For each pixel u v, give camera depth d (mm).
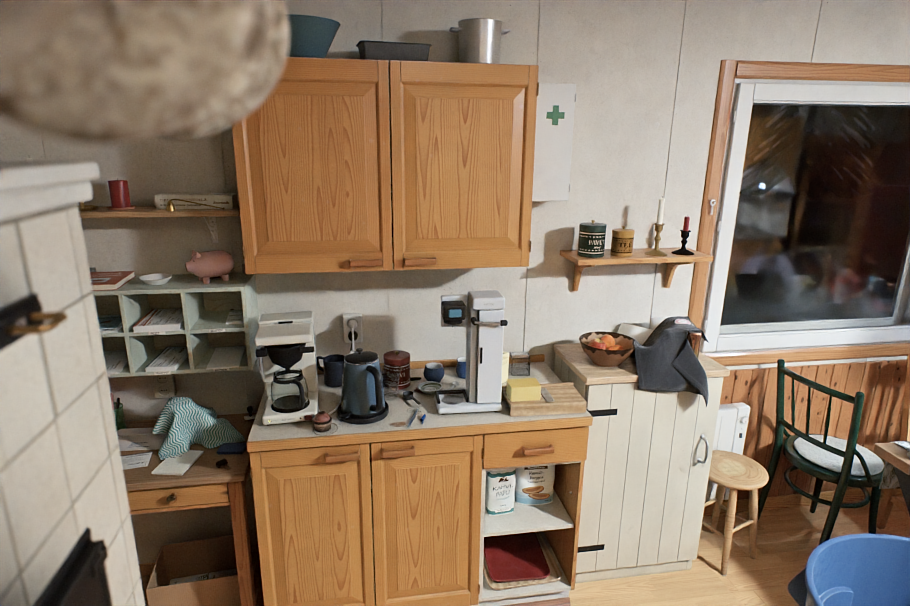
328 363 2236
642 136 2364
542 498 2318
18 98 412
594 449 2282
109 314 2198
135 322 2071
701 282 2578
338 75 1814
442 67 1859
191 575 2447
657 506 2413
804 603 1657
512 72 1900
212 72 433
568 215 2403
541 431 2046
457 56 2159
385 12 2078
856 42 2407
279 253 1941
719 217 2514
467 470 2048
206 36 423
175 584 2175
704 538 2783
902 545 1615
